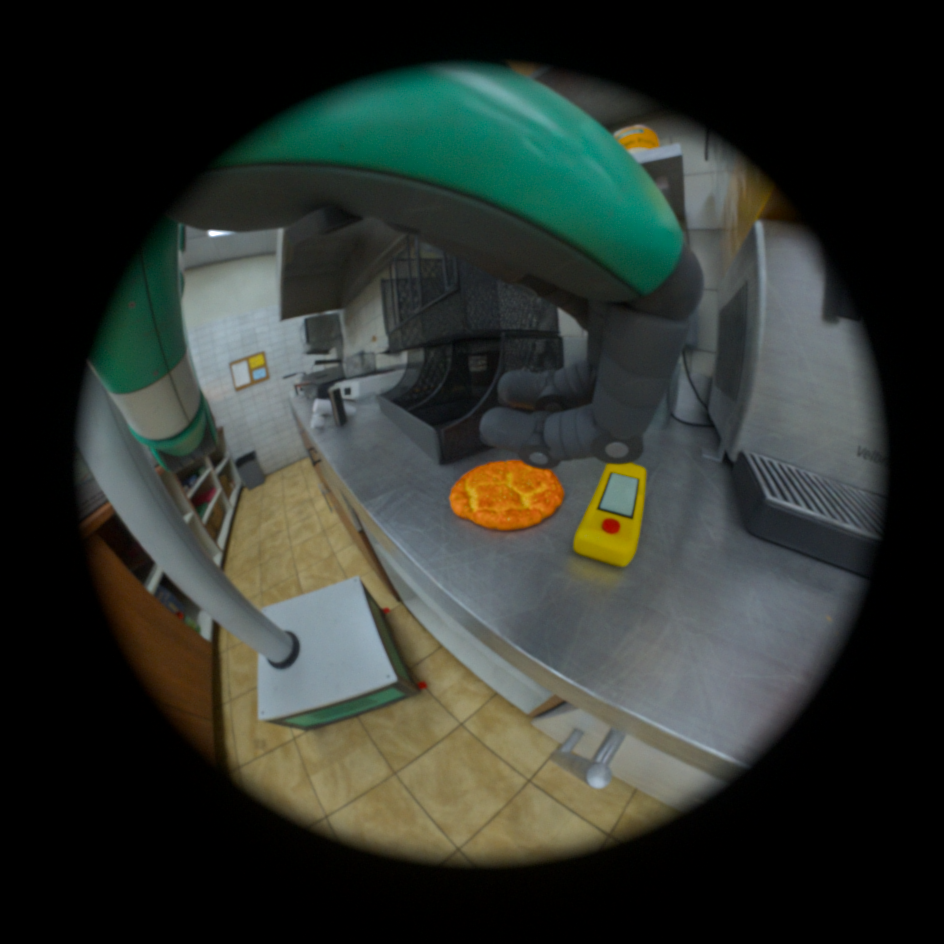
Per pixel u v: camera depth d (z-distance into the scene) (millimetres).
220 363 1599
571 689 70
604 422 75
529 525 164
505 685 548
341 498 669
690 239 238
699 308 310
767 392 120
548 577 126
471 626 119
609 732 102
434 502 204
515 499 179
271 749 248
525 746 396
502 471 217
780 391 108
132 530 134
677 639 70
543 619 102
